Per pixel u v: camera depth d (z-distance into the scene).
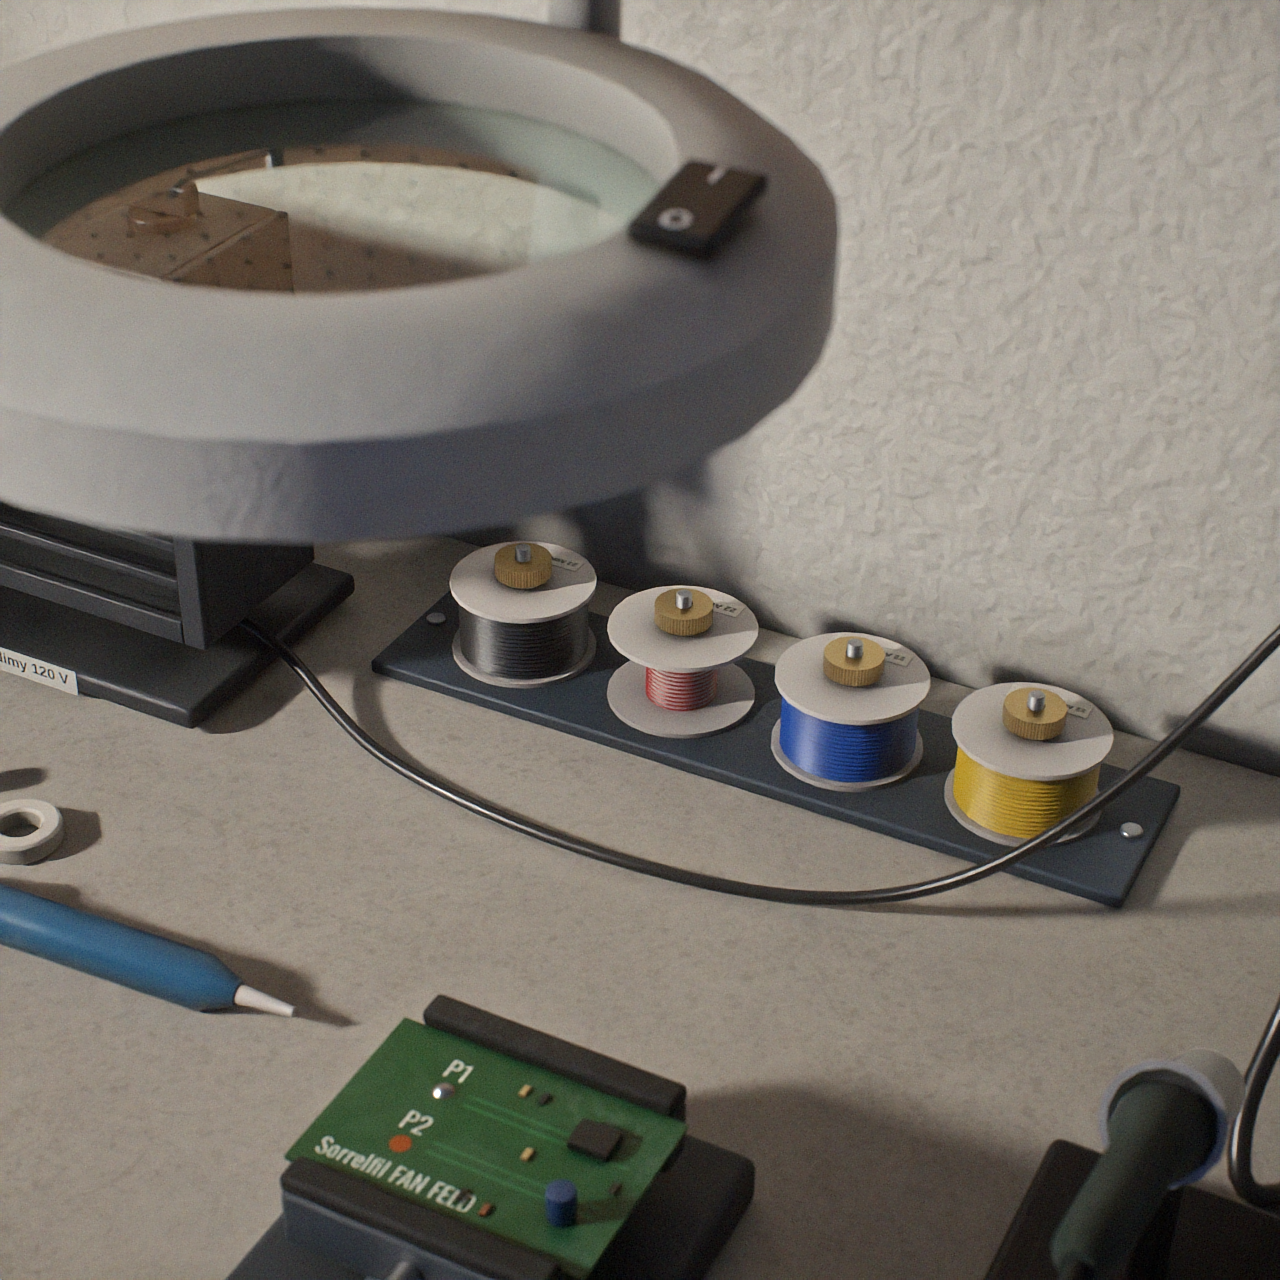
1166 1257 0.622
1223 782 0.831
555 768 0.830
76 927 0.726
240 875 0.776
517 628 0.851
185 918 0.757
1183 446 0.790
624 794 0.818
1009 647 0.866
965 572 0.858
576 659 0.872
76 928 0.726
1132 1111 0.545
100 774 0.822
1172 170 0.741
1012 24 0.741
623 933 0.755
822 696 0.806
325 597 0.899
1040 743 0.785
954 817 0.801
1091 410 0.799
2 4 0.934
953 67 0.758
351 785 0.819
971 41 0.751
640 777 0.827
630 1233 0.625
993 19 0.743
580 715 0.848
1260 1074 0.661
